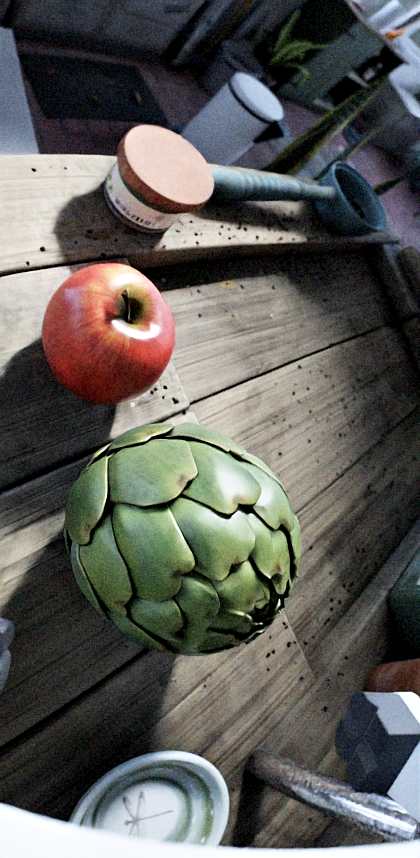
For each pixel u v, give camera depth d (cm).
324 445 38.6
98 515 14.2
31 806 14.3
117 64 154.9
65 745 16.4
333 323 44.8
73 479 20.7
